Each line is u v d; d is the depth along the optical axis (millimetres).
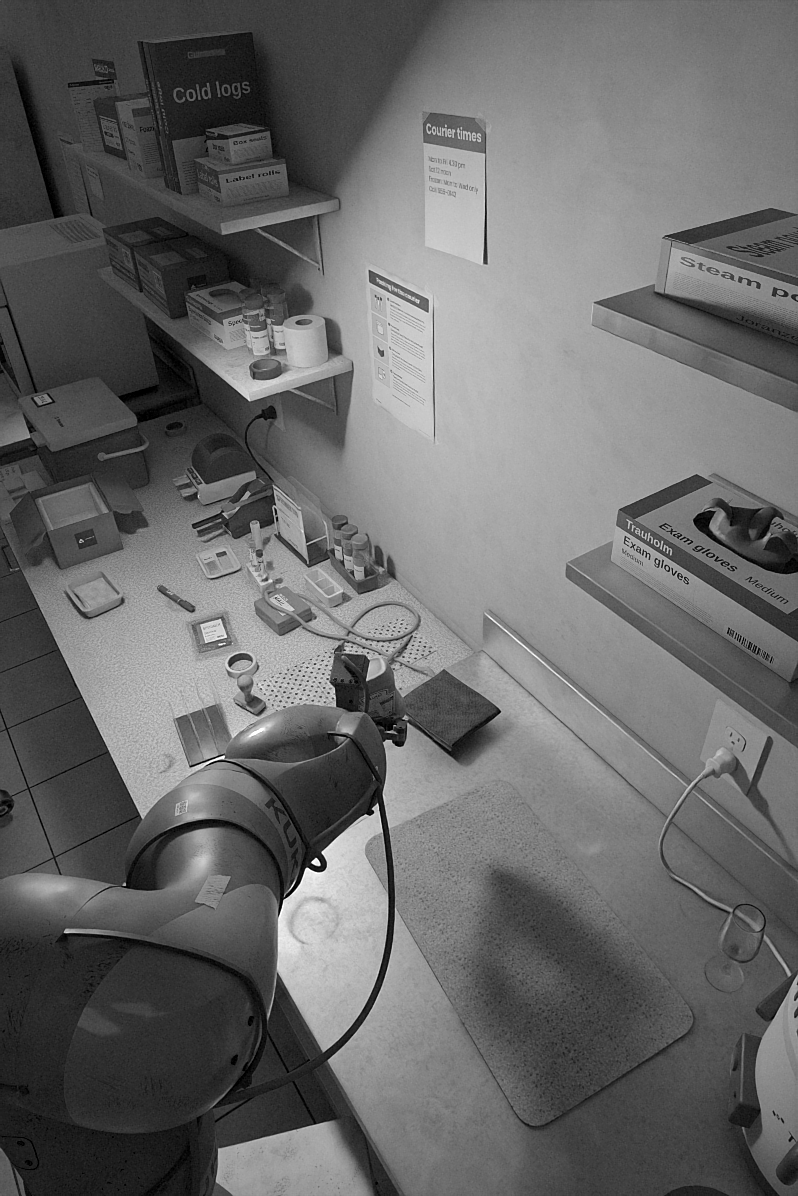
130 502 2021
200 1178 573
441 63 1115
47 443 2059
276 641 1746
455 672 1594
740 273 659
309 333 1611
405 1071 1038
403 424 1596
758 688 753
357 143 1361
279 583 1901
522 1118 986
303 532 1893
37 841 2398
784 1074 824
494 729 1478
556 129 990
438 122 1167
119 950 476
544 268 1102
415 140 1229
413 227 1319
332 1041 1071
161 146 1547
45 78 2824
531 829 1307
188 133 1499
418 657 1687
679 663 1175
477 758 1428
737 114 789
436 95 1149
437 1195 931
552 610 1401
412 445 1597
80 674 1693
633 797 1350
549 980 1117
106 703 1626
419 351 1443
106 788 2541
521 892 1222
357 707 1057
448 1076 1032
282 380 1611
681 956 1138
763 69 750
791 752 1053
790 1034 811
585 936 1164
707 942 1152
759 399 895
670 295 726
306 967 1151
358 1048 1063
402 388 1542
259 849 633
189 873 578
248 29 1519
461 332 1319
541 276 1113
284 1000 1882
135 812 2466
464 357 1338
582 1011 1082
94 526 1962
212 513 2143
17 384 2514
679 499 878
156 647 1748
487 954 1150
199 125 1502
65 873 2311
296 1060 1898
